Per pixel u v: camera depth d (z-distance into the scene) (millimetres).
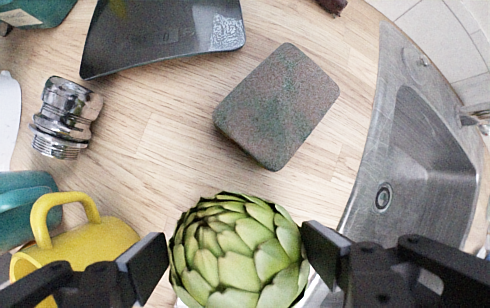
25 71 121
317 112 124
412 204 368
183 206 146
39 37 122
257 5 152
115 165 140
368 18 168
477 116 139
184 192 146
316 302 156
